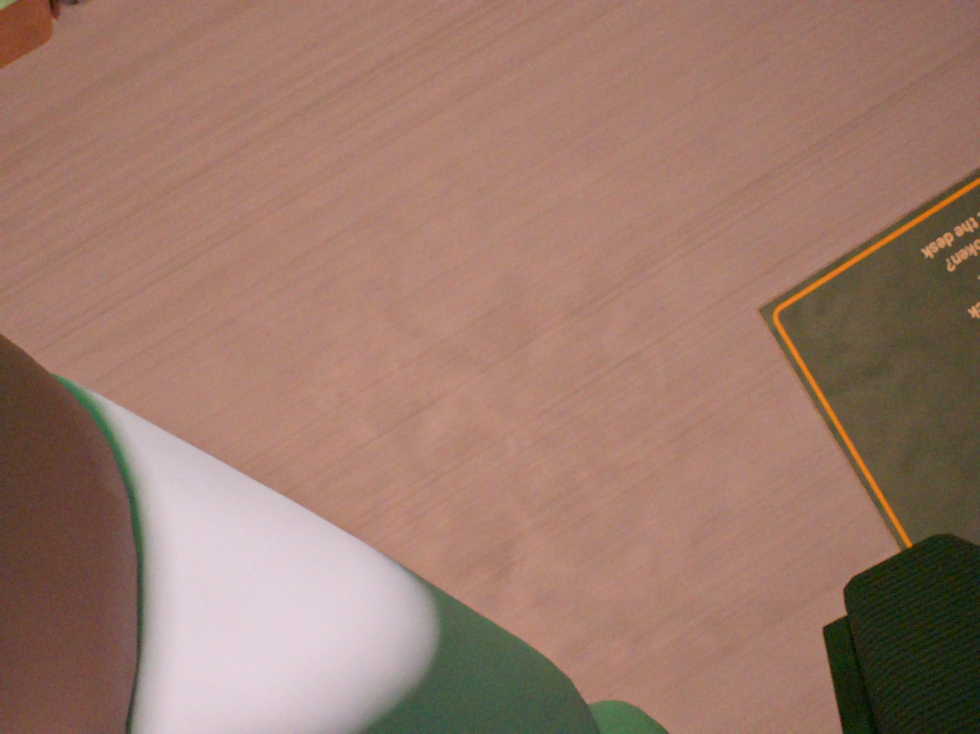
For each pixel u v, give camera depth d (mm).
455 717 54
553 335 2887
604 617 2891
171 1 2804
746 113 2943
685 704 2909
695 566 2915
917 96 2989
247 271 2814
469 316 2867
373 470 2839
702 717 2913
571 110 2898
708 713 2914
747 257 2939
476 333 2868
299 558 54
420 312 2855
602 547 2893
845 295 2958
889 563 71
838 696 68
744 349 2935
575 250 2895
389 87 2854
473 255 2869
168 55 2802
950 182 2995
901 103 2984
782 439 2942
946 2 3000
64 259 2772
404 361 2849
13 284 2759
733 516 2927
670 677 2906
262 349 2816
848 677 68
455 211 2866
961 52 3002
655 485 2908
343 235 2838
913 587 69
